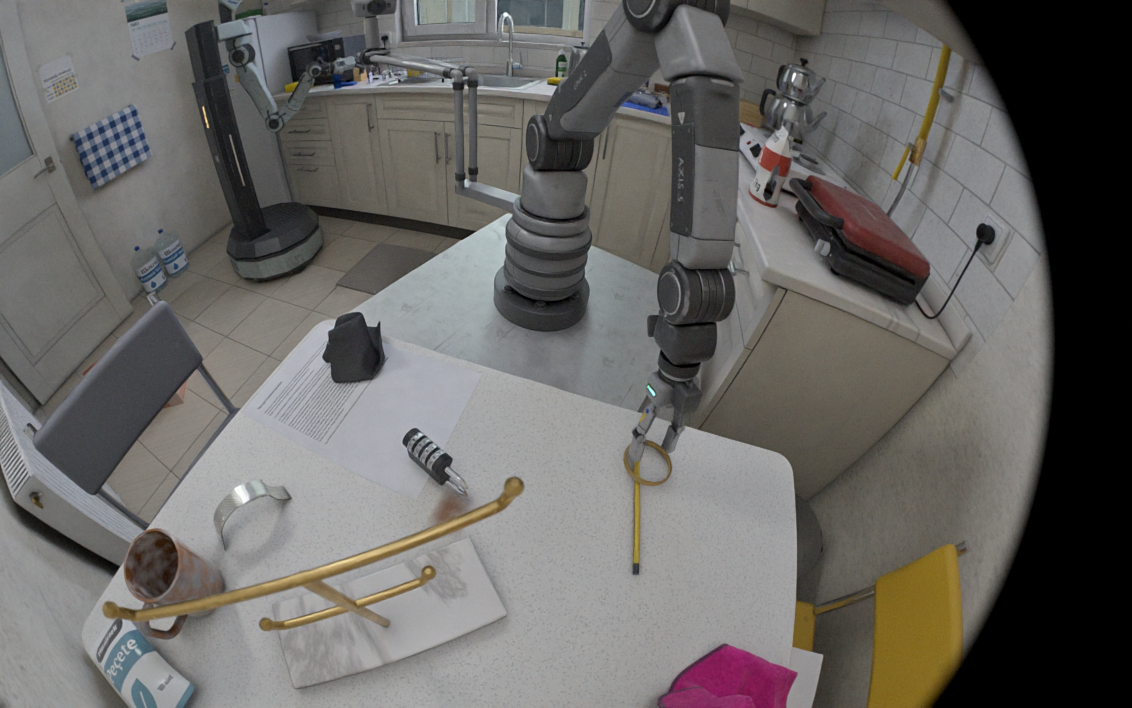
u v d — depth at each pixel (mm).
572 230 645
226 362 1611
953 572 191
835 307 487
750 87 1421
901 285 430
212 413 1409
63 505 471
